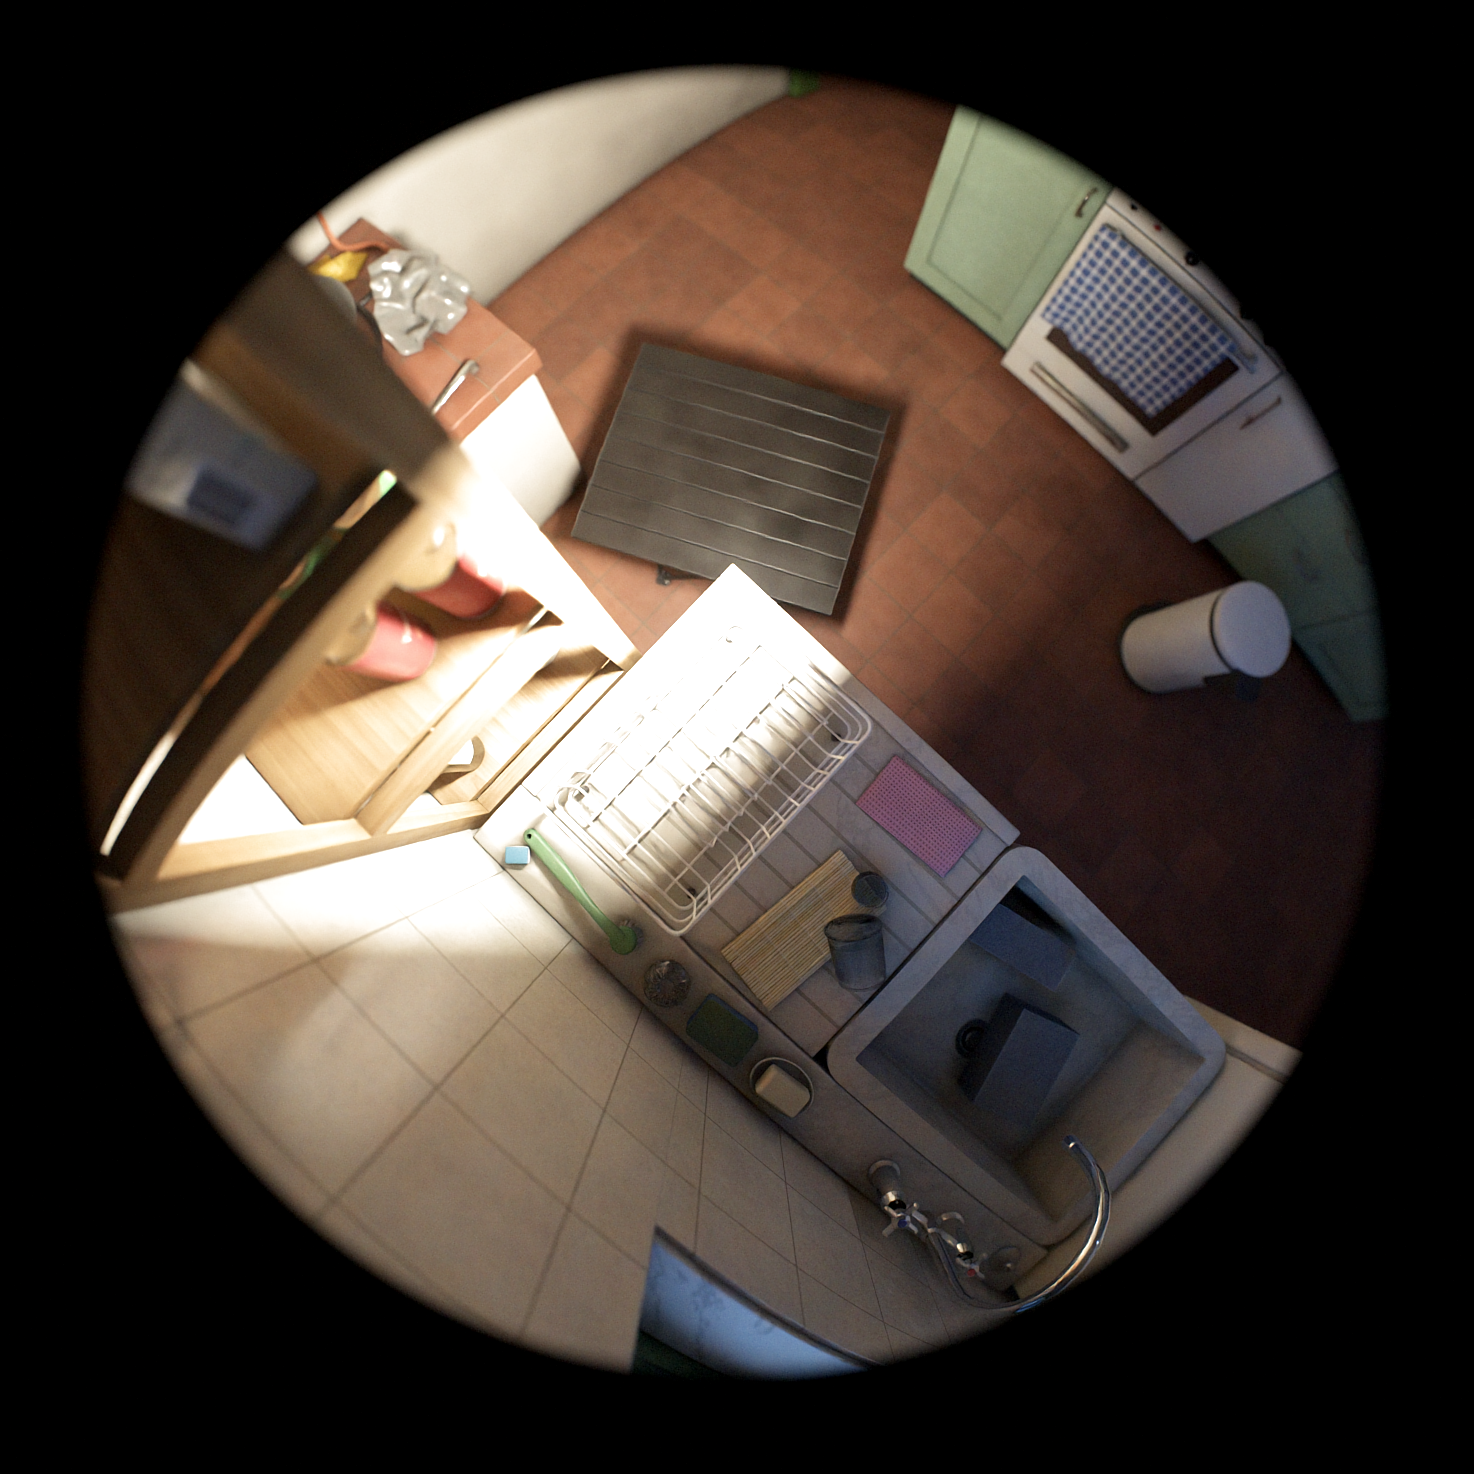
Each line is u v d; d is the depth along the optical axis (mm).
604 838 860
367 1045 417
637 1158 551
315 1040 381
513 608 595
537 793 883
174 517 294
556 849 875
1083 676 1782
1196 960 1722
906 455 1828
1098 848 1746
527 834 865
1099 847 1747
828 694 825
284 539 293
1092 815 1753
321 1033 391
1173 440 1520
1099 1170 627
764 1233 586
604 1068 647
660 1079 718
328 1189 291
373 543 314
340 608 320
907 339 1856
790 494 1336
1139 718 1774
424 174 1293
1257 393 1200
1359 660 1496
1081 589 1801
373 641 484
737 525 1331
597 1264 398
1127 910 1733
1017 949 934
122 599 291
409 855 696
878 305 1865
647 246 1880
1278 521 1443
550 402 1838
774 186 1900
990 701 1776
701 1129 686
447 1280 295
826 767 892
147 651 289
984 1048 1021
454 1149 399
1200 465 1520
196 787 314
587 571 1800
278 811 565
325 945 467
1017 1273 827
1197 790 1759
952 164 1330
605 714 888
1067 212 1221
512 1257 350
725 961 872
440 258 1581
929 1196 839
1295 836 1748
